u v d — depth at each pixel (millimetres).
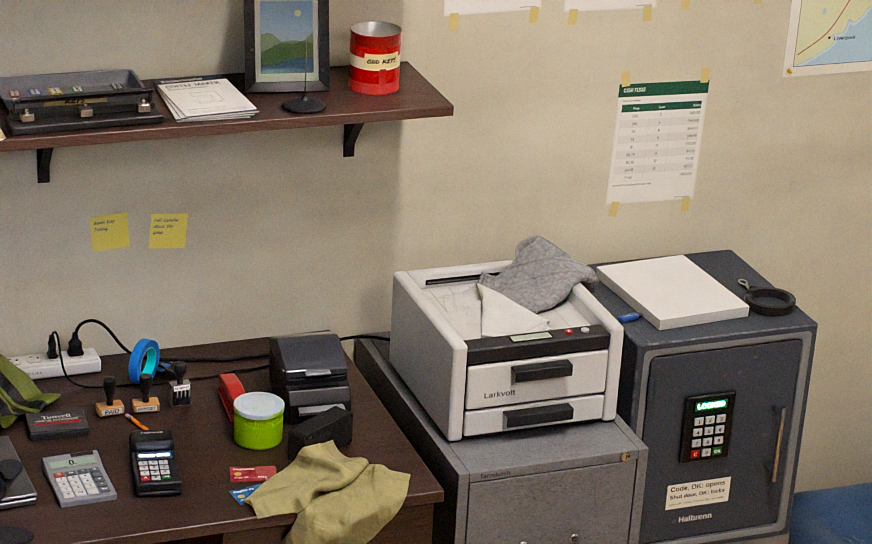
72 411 4118
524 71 4457
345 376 4170
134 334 4398
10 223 4200
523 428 4195
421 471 4013
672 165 4684
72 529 3763
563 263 4372
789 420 4569
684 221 4758
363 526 3906
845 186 4873
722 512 4613
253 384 4296
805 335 4483
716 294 4532
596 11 4457
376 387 4476
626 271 4616
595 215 4669
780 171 4792
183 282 4387
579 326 4254
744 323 4465
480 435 4178
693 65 4595
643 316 4467
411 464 4035
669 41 4549
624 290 4528
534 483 4121
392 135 4413
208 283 4408
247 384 4295
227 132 3980
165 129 3934
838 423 5165
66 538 3735
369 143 4402
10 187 4168
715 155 4713
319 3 4112
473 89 4433
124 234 4294
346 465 3978
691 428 4471
